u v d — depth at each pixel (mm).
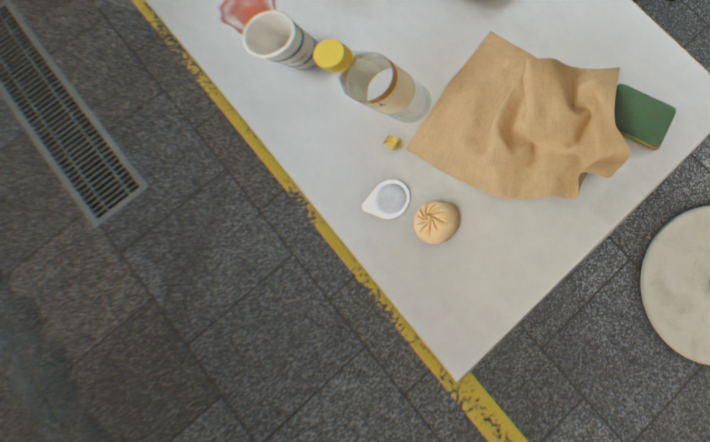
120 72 1760
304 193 700
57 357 1528
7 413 1485
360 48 756
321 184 704
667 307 1510
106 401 1500
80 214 1636
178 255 1608
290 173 707
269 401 1505
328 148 717
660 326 1504
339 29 763
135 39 1792
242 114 728
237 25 763
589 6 778
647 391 1525
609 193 706
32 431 1475
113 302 1570
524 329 1565
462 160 701
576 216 697
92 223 1629
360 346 1546
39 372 1517
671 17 1839
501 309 665
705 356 1483
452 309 664
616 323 1573
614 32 767
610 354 1550
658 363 1545
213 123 1718
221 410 1498
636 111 703
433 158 713
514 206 700
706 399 1521
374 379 1523
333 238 1625
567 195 686
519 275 677
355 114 730
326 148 717
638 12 776
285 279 1593
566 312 1579
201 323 1557
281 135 721
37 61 1771
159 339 1545
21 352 1530
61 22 1805
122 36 1794
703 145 1720
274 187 1666
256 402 1504
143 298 1574
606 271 1612
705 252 1538
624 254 1627
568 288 1598
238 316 1564
